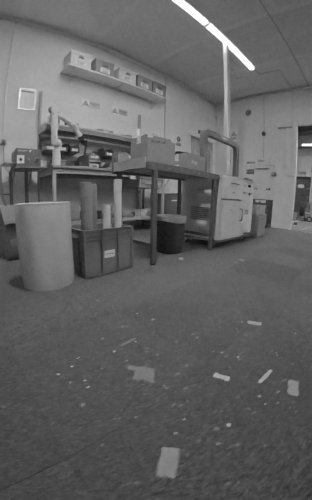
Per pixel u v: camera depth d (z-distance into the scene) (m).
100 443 0.408
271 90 4.020
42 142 2.605
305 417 0.444
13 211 1.973
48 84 2.552
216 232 2.352
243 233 2.699
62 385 0.572
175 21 2.302
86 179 3.323
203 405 0.526
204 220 2.442
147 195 4.231
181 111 4.397
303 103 3.682
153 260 1.771
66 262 1.267
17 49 2.112
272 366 0.657
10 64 2.128
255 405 0.510
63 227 1.215
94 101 3.084
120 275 1.524
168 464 0.365
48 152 2.733
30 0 1.664
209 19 2.202
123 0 1.897
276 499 0.264
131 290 1.283
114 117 3.394
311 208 7.041
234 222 2.507
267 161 4.502
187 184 2.533
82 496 0.284
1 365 0.609
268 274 1.589
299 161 9.563
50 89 2.593
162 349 0.771
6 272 1.474
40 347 0.731
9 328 0.820
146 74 3.594
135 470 0.350
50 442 0.391
